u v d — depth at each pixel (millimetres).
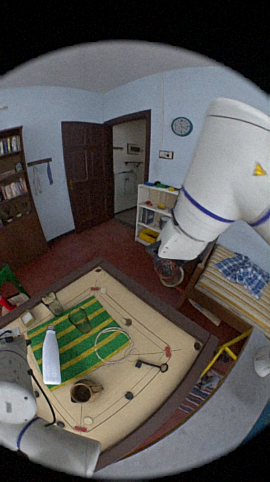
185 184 148
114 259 1891
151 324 551
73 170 1724
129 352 453
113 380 366
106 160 2001
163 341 486
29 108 694
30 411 78
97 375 379
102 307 617
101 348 465
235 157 68
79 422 214
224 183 96
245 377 296
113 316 585
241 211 107
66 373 368
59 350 440
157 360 424
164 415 230
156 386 340
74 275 750
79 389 323
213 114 54
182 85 510
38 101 686
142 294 654
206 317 1169
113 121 1453
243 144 53
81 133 1395
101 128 1524
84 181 1966
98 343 481
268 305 690
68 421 210
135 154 2500
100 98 1167
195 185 128
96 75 564
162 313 574
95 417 240
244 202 93
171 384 339
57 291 675
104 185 2295
